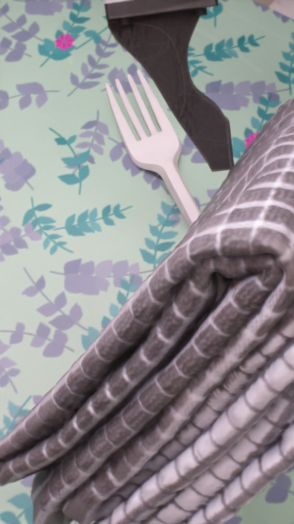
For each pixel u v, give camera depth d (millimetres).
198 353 326
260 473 339
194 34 741
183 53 401
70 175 700
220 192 408
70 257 673
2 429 626
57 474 384
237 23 742
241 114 707
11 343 651
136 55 401
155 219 679
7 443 388
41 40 753
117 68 735
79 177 698
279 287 304
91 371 349
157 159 687
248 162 381
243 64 726
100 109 721
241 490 346
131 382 342
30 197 696
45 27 758
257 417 331
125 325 335
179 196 670
